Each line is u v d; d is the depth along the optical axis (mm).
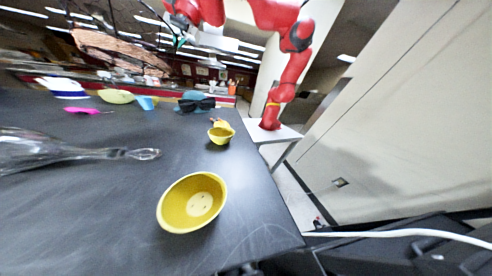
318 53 3301
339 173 782
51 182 200
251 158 349
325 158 890
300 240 172
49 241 136
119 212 173
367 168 636
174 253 141
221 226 174
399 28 543
